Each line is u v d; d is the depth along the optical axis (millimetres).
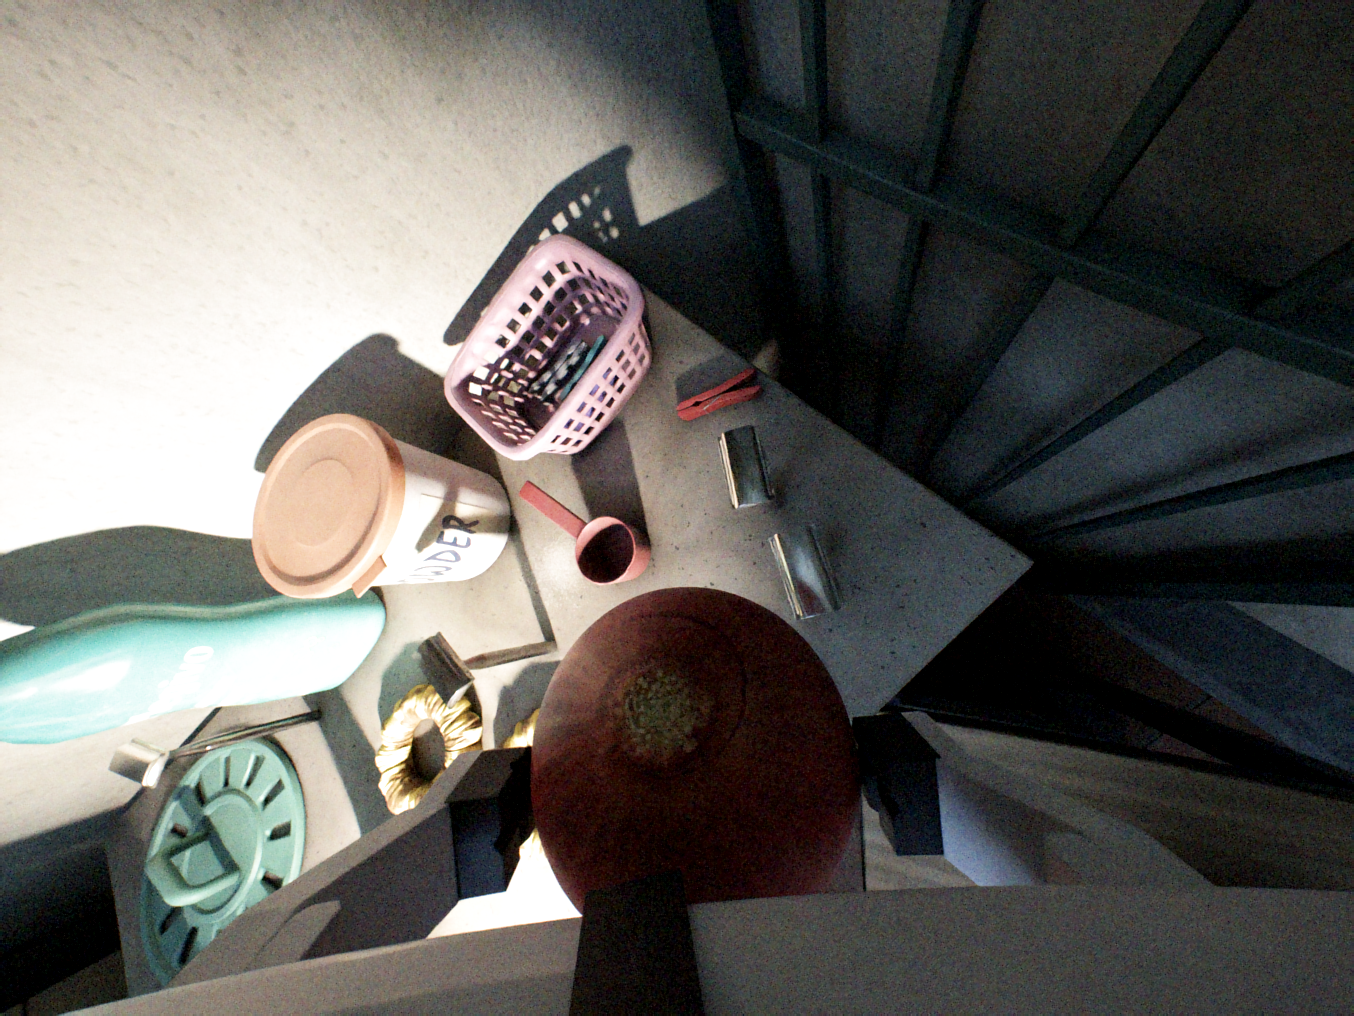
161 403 312
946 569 288
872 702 289
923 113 304
